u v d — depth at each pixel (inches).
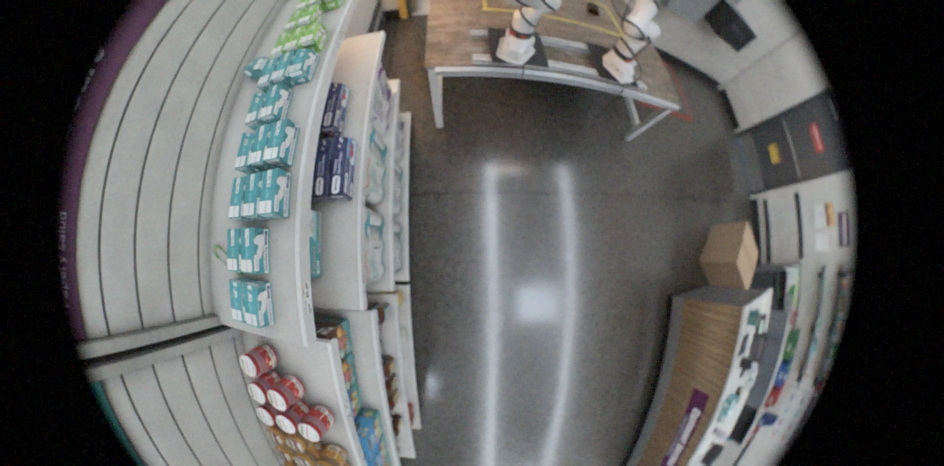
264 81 15.81
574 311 64.57
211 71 12.70
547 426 60.85
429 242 66.15
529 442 60.20
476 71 41.15
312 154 18.05
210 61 11.97
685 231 66.84
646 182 68.22
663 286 65.08
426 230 66.42
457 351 63.54
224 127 17.16
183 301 11.93
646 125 56.18
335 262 29.70
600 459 58.29
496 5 42.79
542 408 61.62
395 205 55.19
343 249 29.85
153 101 6.76
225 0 9.46
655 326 63.82
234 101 17.72
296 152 17.21
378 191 42.08
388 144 47.37
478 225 66.60
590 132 69.45
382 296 47.08
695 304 49.58
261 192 14.84
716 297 45.38
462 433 60.76
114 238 4.70
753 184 65.48
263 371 16.44
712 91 74.50
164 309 9.38
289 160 16.48
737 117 66.53
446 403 61.91
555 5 26.00
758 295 31.72
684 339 51.34
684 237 66.64
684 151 69.79
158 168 9.25
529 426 60.94
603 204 67.37
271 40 18.70
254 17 15.32
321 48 18.00
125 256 5.81
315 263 28.26
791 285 30.45
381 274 42.50
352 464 18.12
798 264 30.43
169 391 6.72
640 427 59.06
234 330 17.61
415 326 64.12
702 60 61.55
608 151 68.95
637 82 39.52
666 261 65.86
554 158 68.45
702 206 67.82
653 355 62.79
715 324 39.51
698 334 45.60
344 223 30.14
